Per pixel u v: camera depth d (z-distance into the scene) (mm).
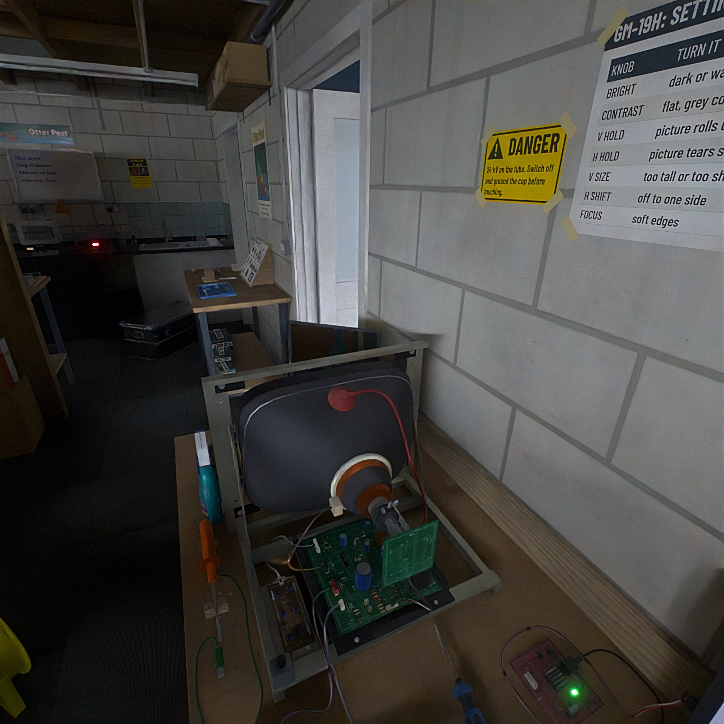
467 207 943
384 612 752
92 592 1672
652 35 549
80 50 3213
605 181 639
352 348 1261
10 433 2432
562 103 686
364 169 1352
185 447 1284
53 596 1655
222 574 848
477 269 946
